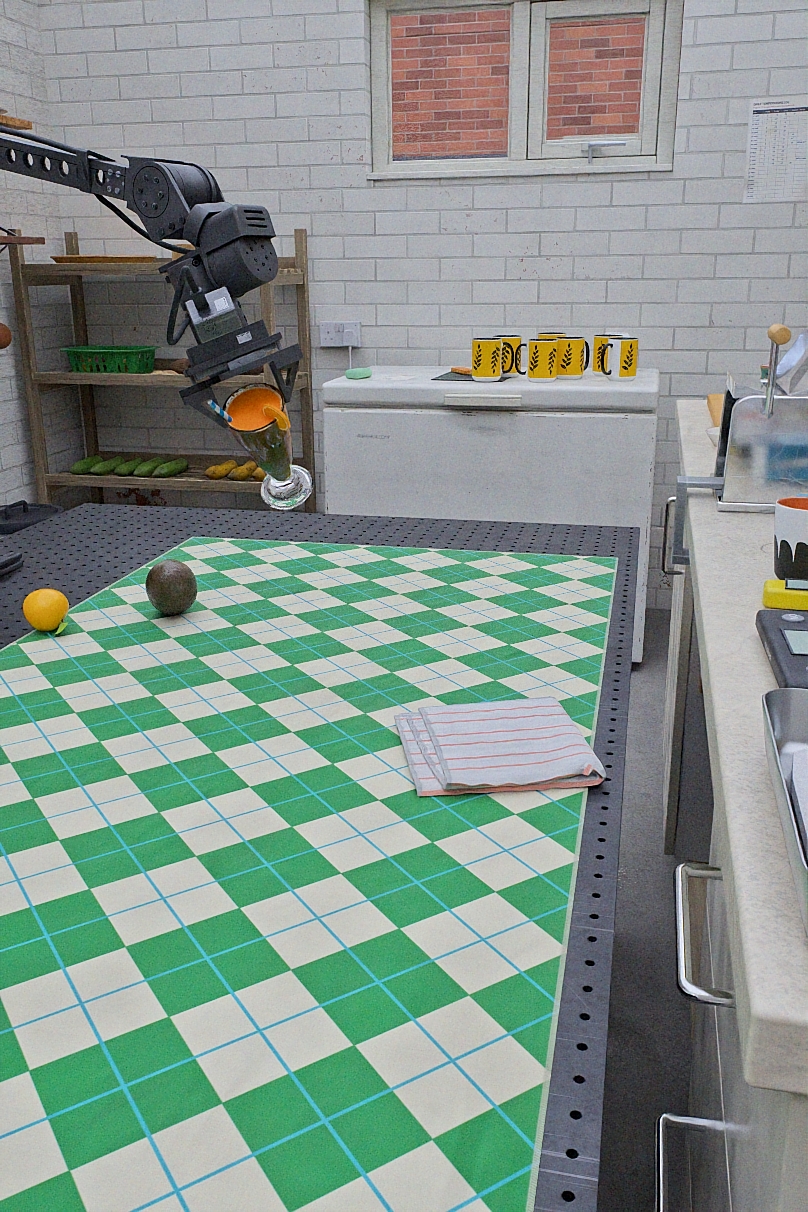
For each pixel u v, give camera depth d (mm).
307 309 3710
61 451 3959
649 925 1986
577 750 906
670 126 3389
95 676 1133
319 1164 517
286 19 3486
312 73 3518
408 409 3117
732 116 3280
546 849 790
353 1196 499
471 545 1649
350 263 3675
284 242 3704
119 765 930
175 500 4096
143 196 1069
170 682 1115
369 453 3178
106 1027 611
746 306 3431
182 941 687
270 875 760
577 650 1195
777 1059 423
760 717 687
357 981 647
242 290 1068
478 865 770
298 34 3492
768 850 532
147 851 793
